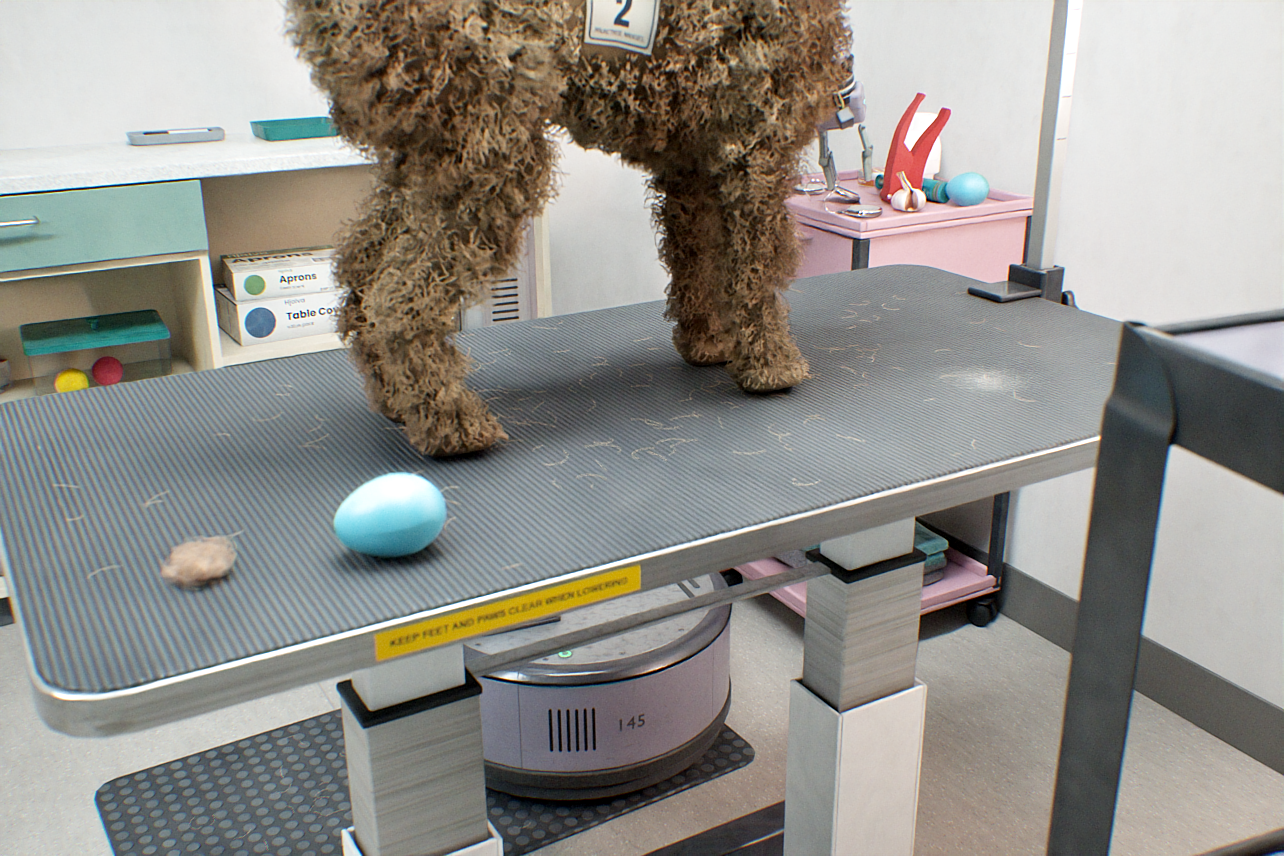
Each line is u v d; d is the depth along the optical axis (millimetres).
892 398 1245
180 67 2694
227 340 2689
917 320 1507
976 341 1425
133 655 796
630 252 3389
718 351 1325
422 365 1046
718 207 1180
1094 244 2210
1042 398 1244
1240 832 1937
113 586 883
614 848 1909
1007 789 2039
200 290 2537
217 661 789
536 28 1006
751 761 2107
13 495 1032
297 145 2610
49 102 2590
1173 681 2228
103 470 1081
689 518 984
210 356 2574
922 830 1945
